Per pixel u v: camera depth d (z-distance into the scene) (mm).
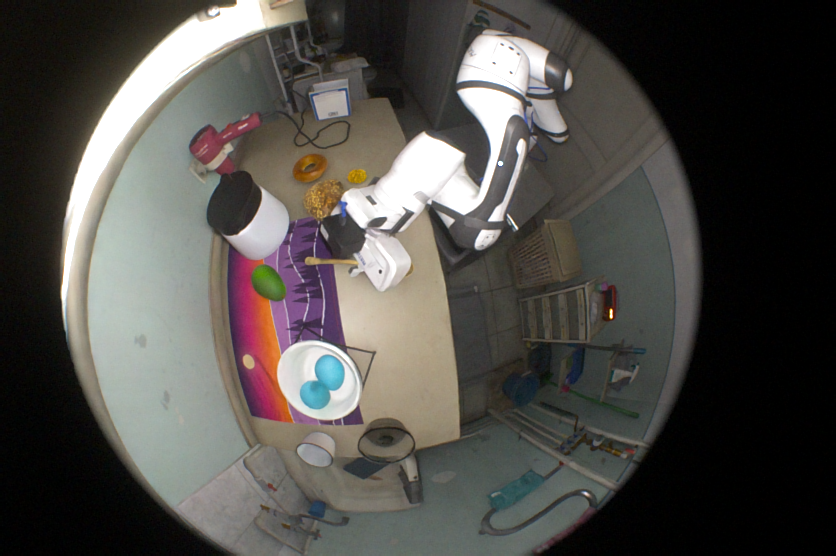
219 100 291
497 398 1161
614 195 417
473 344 1279
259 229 389
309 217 501
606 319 539
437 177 279
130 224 107
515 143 186
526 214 594
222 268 476
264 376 423
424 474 678
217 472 130
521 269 1313
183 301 303
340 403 373
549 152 967
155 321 187
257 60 360
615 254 525
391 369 436
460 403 1202
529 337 1200
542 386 1190
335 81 457
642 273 265
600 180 534
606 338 585
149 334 157
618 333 464
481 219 280
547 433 567
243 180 324
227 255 483
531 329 1154
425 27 627
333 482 497
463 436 967
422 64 1196
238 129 279
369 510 365
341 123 574
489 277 1373
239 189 319
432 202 356
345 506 386
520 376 1049
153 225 191
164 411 107
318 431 398
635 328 294
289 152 550
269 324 450
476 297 1338
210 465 129
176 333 253
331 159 539
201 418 218
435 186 292
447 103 1280
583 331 625
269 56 440
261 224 387
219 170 362
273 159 546
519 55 72
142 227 152
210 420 246
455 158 259
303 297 464
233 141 320
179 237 298
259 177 533
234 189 319
